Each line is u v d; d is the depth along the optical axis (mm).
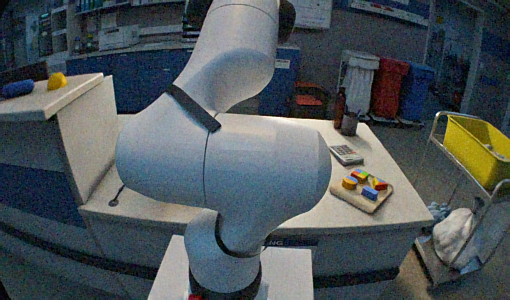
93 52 2711
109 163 888
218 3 323
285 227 726
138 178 260
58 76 608
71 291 1020
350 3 2896
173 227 714
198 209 762
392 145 2893
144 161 253
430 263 1226
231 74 300
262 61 310
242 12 308
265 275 537
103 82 798
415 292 1232
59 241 804
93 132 763
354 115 1280
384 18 3071
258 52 303
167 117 263
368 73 3021
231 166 250
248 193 255
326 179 270
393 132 3225
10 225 787
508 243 1442
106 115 848
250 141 255
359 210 799
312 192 260
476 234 1066
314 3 2981
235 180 251
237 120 273
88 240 786
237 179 251
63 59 2725
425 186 2197
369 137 1272
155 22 3001
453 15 4574
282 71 3035
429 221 757
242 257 311
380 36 3199
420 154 2748
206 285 348
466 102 3705
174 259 548
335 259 839
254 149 252
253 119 277
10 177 644
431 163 2581
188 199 269
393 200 845
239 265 325
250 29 303
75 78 710
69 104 606
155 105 277
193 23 446
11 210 732
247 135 258
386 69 2963
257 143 254
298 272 549
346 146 1135
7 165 617
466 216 1138
